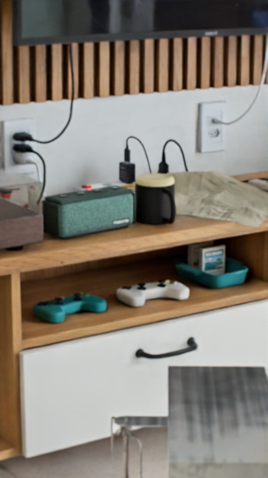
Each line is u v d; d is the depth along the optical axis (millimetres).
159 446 2520
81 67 2515
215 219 2377
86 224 2224
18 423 2197
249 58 2780
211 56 2713
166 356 2288
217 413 1421
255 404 1449
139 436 2572
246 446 1326
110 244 2192
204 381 1526
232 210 2422
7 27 2378
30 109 2482
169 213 2330
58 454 2474
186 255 2761
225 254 2661
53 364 2190
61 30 2280
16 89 2438
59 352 2192
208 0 2469
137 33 2384
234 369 1570
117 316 2308
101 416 2282
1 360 2207
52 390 2201
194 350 2331
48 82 2479
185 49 2662
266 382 1523
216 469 1287
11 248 2120
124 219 2282
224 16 2502
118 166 2644
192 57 2665
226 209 2443
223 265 2568
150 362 2324
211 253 2540
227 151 2817
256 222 2354
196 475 1289
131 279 2562
